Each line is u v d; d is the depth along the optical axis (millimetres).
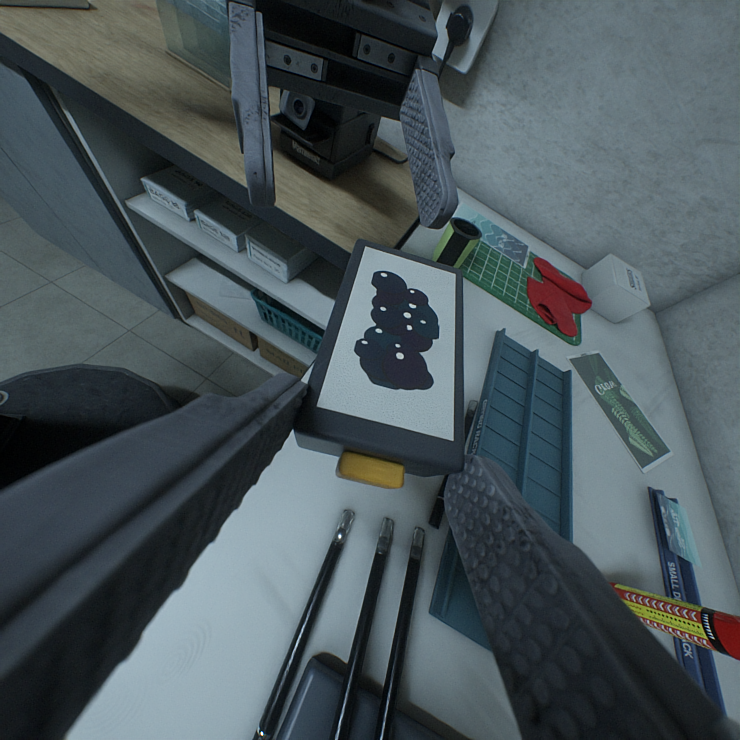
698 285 537
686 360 493
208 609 170
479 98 483
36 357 941
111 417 722
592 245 568
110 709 142
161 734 143
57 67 373
